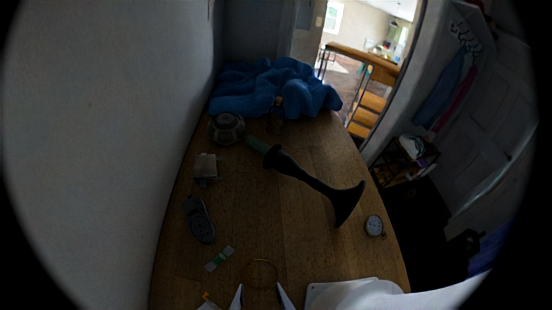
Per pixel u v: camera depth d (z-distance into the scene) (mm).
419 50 726
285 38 649
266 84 452
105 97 103
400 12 3460
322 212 245
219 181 279
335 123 470
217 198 250
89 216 62
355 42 5524
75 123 66
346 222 225
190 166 295
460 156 866
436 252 445
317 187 243
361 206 251
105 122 104
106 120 106
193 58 339
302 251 186
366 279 127
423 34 661
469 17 347
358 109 1928
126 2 100
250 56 705
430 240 648
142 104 170
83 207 59
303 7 1519
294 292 129
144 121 176
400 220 916
